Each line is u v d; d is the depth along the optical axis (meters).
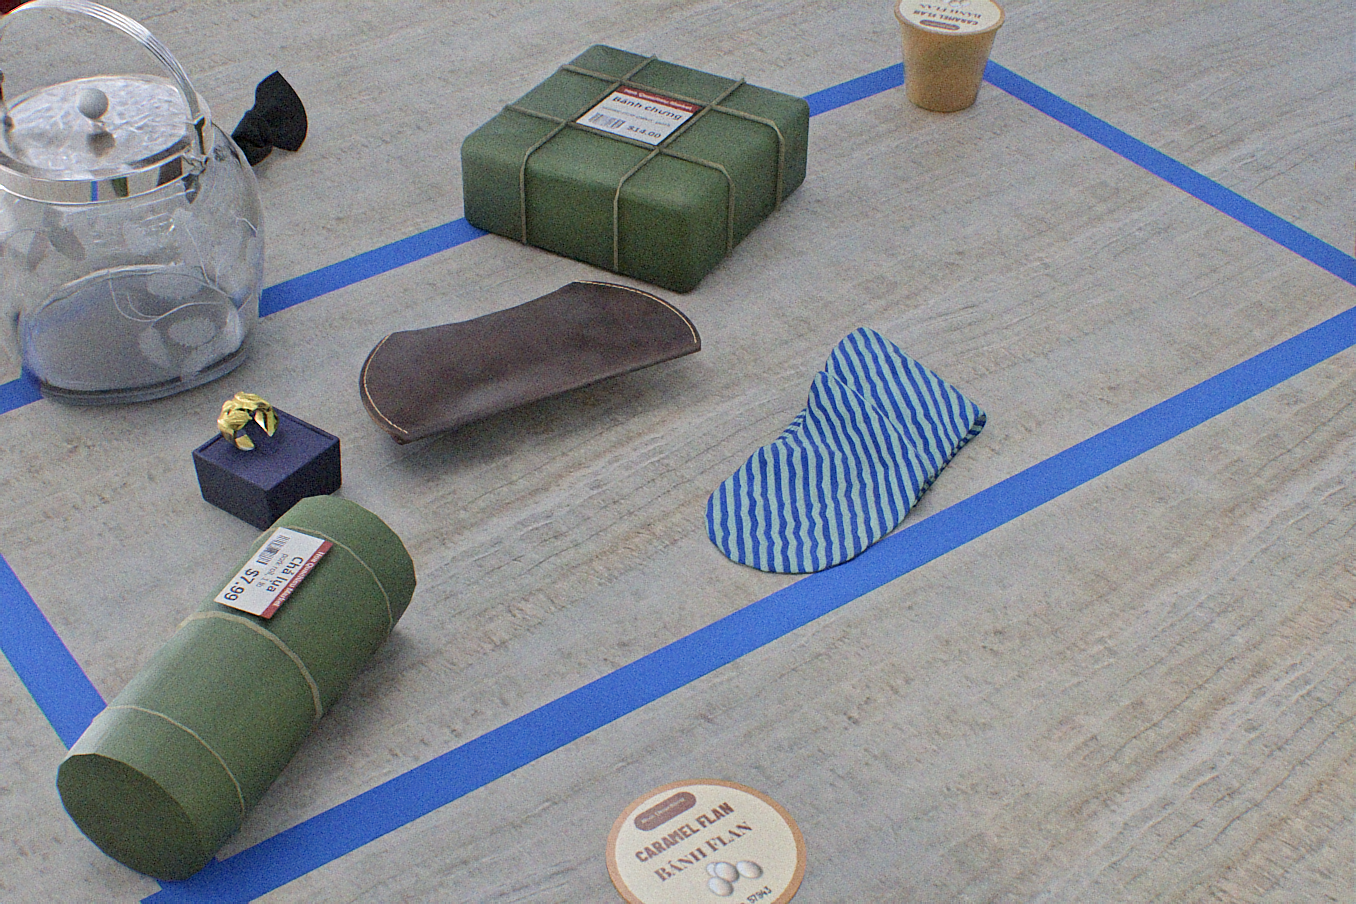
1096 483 0.951
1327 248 1.129
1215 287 1.094
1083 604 0.882
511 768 0.797
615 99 1.131
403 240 1.118
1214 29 1.360
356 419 0.983
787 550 0.904
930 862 0.761
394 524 0.918
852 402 0.963
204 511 0.923
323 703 0.784
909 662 0.850
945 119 1.245
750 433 0.979
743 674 0.843
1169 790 0.792
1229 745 0.813
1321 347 1.048
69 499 0.929
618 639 0.859
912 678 0.842
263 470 0.903
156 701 0.730
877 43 1.330
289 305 1.063
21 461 0.951
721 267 1.100
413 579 0.838
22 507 0.923
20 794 0.779
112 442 0.964
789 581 0.891
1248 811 0.783
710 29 1.342
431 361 0.968
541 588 0.884
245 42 1.317
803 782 0.794
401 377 0.960
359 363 1.021
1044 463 0.963
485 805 0.781
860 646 0.858
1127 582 0.894
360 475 0.947
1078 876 0.756
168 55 0.915
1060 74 1.298
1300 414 0.999
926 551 0.909
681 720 0.820
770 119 1.117
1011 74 1.296
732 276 1.093
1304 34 1.357
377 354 0.978
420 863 0.756
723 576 0.893
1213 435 0.984
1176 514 0.933
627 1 1.376
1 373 1.009
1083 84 1.288
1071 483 0.951
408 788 0.787
